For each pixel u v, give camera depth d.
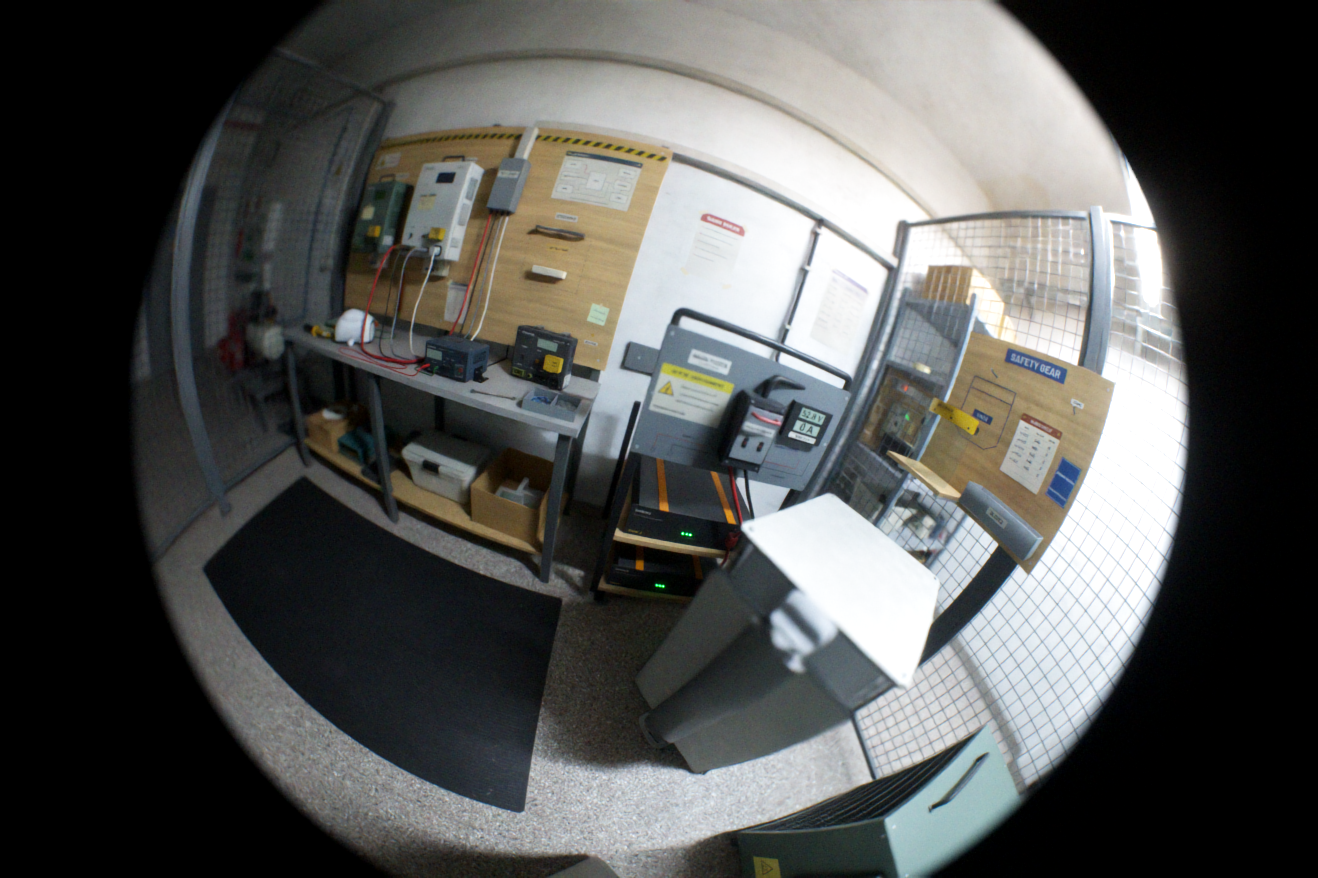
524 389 0.990
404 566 0.868
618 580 1.071
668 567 1.100
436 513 1.027
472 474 1.107
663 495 1.018
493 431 1.447
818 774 0.456
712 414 0.801
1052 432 0.330
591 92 0.848
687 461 0.851
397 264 1.019
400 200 0.840
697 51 0.748
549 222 1.037
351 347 0.787
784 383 0.756
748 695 0.335
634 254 1.109
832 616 0.349
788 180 1.042
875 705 0.727
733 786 0.456
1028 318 0.948
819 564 0.468
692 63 0.786
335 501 0.892
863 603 0.381
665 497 1.010
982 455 0.594
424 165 0.739
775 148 0.979
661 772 0.502
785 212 1.105
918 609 0.366
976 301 0.745
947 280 0.936
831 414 0.795
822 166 1.000
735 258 1.188
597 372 1.299
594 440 1.483
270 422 0.900
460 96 0.747
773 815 0.320
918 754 0.378
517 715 0.571
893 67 0.503
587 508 1.620
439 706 0.471
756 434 0.753
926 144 0.840
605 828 0.274
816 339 1.326
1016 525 0.343
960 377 0.735
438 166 0.756
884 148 0.911
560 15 0.570
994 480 0.525
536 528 1.108
